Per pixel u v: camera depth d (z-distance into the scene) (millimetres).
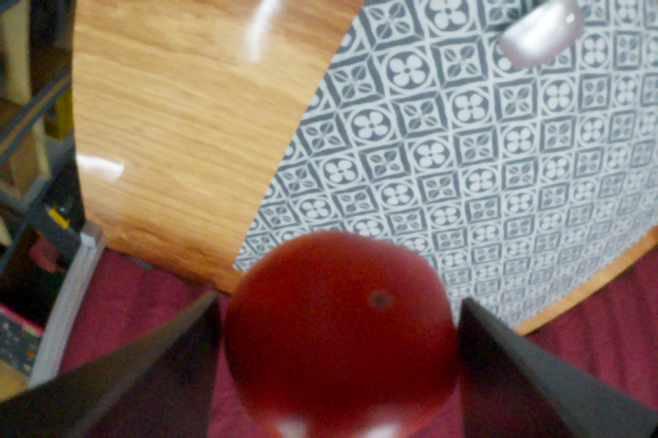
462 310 85
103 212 579
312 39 331
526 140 388
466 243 547
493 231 520
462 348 82
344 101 383
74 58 343
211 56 351
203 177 491
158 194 527
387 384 61
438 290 77
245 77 370
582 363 616
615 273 590
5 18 560
